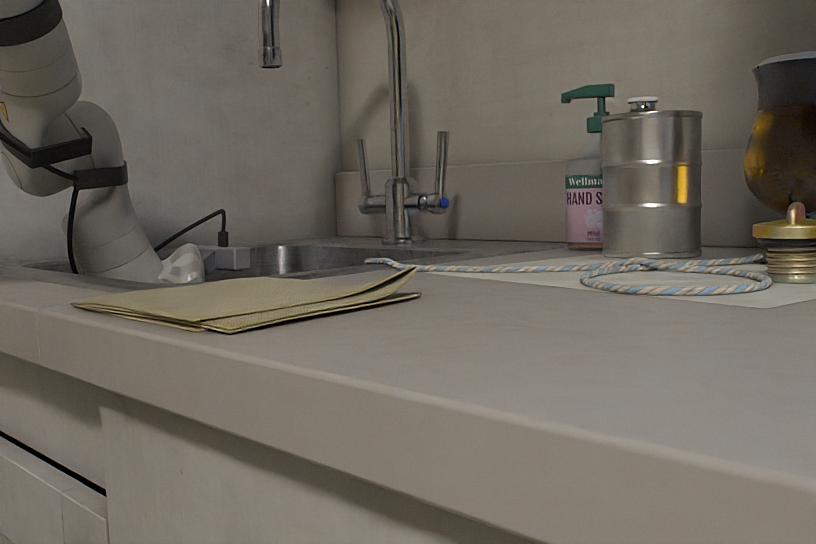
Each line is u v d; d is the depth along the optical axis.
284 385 0.318
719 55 0.822
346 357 0.327
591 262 0.698
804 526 0.179
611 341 0.343
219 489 0.391
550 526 0.229
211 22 1.088
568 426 0.224
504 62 1.018
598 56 0.921
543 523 0.231
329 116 1.239
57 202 0.955
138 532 0.461
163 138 1.047
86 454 0.557
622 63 0.901
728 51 0.815
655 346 0.329
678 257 0.709
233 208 1.126
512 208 1.004
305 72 1.203
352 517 0.318
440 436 0.258
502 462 0.240
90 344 0.449
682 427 0.219
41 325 0.500
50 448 0.606
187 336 0.388
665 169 0.701
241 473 0.375
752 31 0.796
